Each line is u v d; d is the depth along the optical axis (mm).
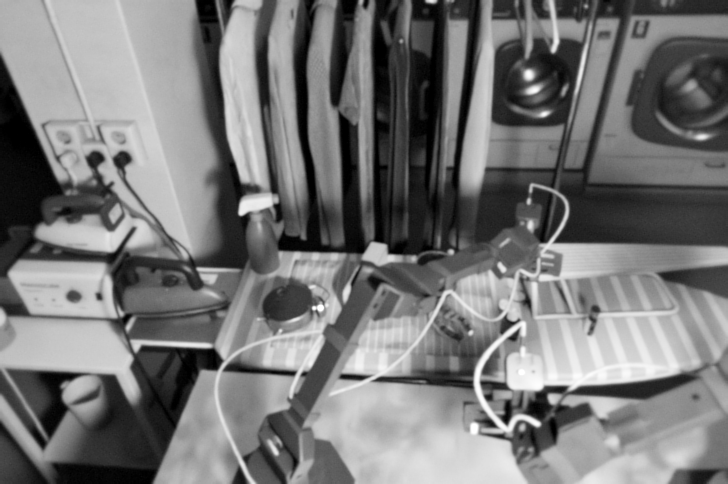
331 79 1504
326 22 1333
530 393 728
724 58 2497
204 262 1790
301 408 800
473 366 1144
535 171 3181
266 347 1206
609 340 1185
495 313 1261
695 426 599
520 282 1340
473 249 907
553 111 2891
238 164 1451
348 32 2781
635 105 2774
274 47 1261
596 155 3011
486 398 799
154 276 1340
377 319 761
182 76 1578
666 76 2644
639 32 2591
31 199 3408
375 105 1672
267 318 1198
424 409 1031
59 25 1263
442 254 1316
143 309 1309
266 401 1058
